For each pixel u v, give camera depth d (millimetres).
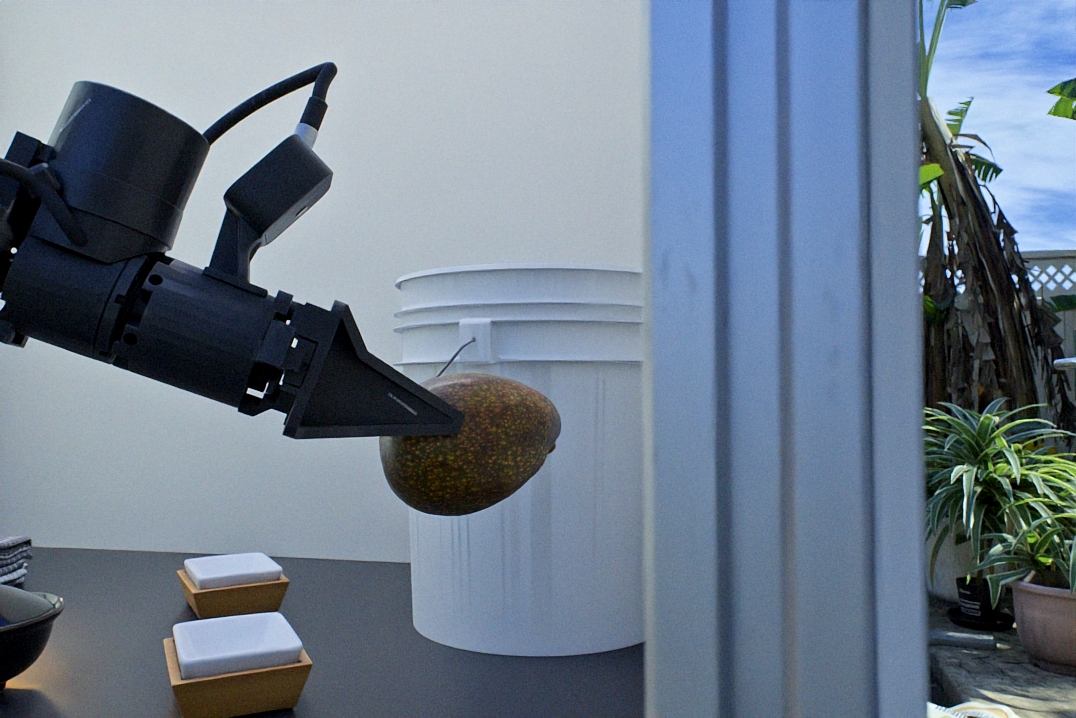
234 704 624
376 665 749
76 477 1314
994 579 2942
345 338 383
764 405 120
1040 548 3041
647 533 118
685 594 115
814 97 113
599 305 778
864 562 110
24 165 368
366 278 1211
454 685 698
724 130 117
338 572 1126
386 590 1025
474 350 765
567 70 1150
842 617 111
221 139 1270
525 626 771
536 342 767
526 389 439
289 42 1248
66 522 1316
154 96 1299
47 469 1327
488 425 412
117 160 373
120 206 373
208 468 1262
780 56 115
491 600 778
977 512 3257
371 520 1200
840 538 111
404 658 768
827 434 112
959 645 3170
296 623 884
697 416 116
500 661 758
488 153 1173
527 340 768
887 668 109
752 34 122
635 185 1125
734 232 122
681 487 116
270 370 408
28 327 374
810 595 112
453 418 403
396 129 1206
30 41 1353
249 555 1006
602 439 781
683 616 115
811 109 113
